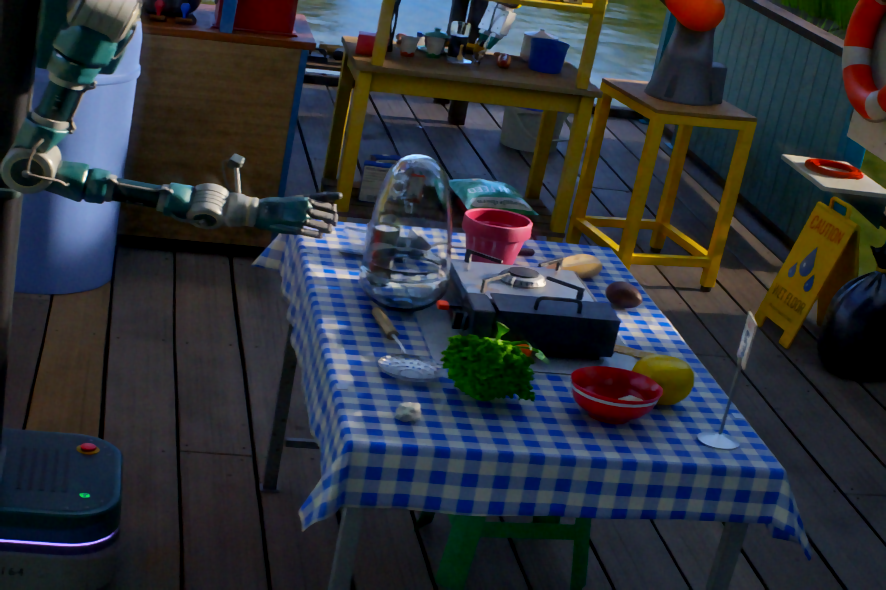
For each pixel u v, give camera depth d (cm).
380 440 260.8
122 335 470.5
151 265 531.7
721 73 577.8
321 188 589.0
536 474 265.2
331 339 300.0
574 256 356.5
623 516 270.1
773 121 690.3
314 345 304.6
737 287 604.4
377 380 284.5
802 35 662.1
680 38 572.7
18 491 322.9
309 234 297.7
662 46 844.6
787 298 552.7
